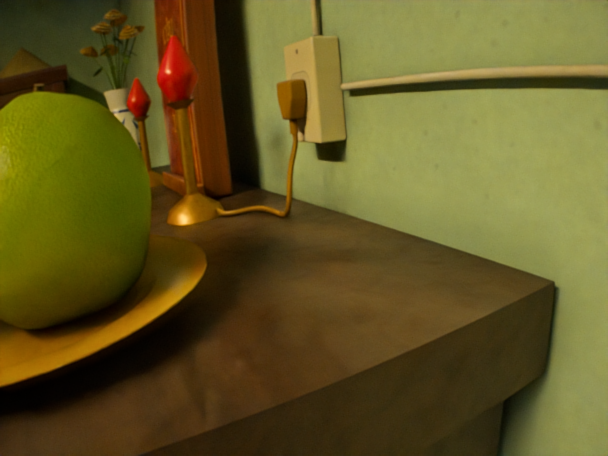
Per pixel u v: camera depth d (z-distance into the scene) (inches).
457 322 10.11
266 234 18.30
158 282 12.15
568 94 10.24
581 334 11.66
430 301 11.27
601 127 9.71
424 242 15.73
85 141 9.41
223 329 10.66
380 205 18.67
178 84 19.80
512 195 12.76
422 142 15.53
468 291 11.63
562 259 11.74
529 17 10.44
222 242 17.76
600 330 11.07
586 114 9.97
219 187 26.68
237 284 13.37
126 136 11.18
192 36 23.36
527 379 12.18
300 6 20.06
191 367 9.08
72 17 78.45
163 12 27.10
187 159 21.58
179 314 11.61
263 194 26.69
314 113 18.72
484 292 11.48
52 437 6.76
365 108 17.85
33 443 6.54
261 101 26.55
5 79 61.70
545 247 12.17
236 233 18.86
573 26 9.45
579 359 11.87
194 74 20.17
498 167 12.95
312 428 8.31
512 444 14.99
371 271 13.54
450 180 14.85
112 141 10.25
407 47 14.81
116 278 10.46
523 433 14.41
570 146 10.64
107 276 10.16
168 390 8.28
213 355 9.51
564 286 11.87
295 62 19.05
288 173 19.80
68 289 9.60
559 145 10.93
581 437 12.20
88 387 8.36
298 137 20.49
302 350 9.52
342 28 17.70
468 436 13.35
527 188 12.22
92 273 9.78
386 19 15.28
